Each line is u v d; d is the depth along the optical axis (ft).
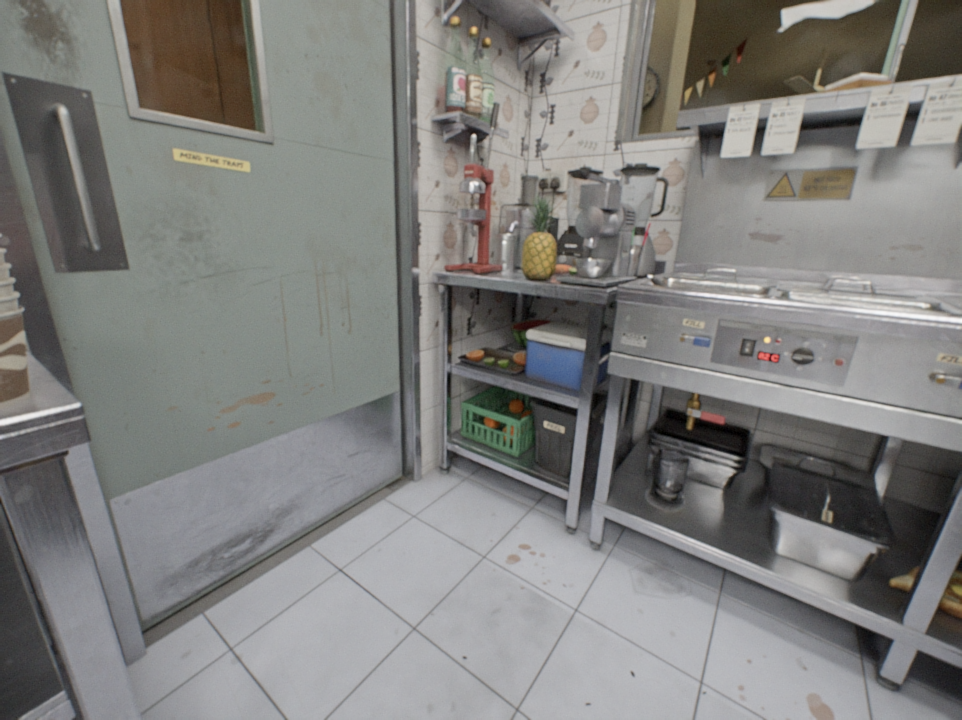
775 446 5.475
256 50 3.396
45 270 2.689
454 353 6.096
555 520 5.211
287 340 4.135
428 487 5.794
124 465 3.246
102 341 2.989
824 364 3.090
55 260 2.713
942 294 3.906
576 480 4.735
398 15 4.302
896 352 2.850
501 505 5.463
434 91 4.790
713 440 4.969
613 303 6.332
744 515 4.392
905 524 4.331
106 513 3.027
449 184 5.298
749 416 5.578
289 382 4.244
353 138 4.275
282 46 3.559
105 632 1.422
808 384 3.182
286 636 3.637
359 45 4.124
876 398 2.965
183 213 3.228
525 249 4.509
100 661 1.428
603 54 5.655
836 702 3.253
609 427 4.275
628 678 3.381
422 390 5.680
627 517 4.368
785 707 3.207
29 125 2.509
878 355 2.908
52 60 2.531
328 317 4.461
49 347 2.614
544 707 3.156
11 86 2.425
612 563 4.558
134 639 3.347
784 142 3.844
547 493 5.745
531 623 3.829
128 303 3.066
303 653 3.497
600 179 4.020
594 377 4.360
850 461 5.039
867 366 2.956
